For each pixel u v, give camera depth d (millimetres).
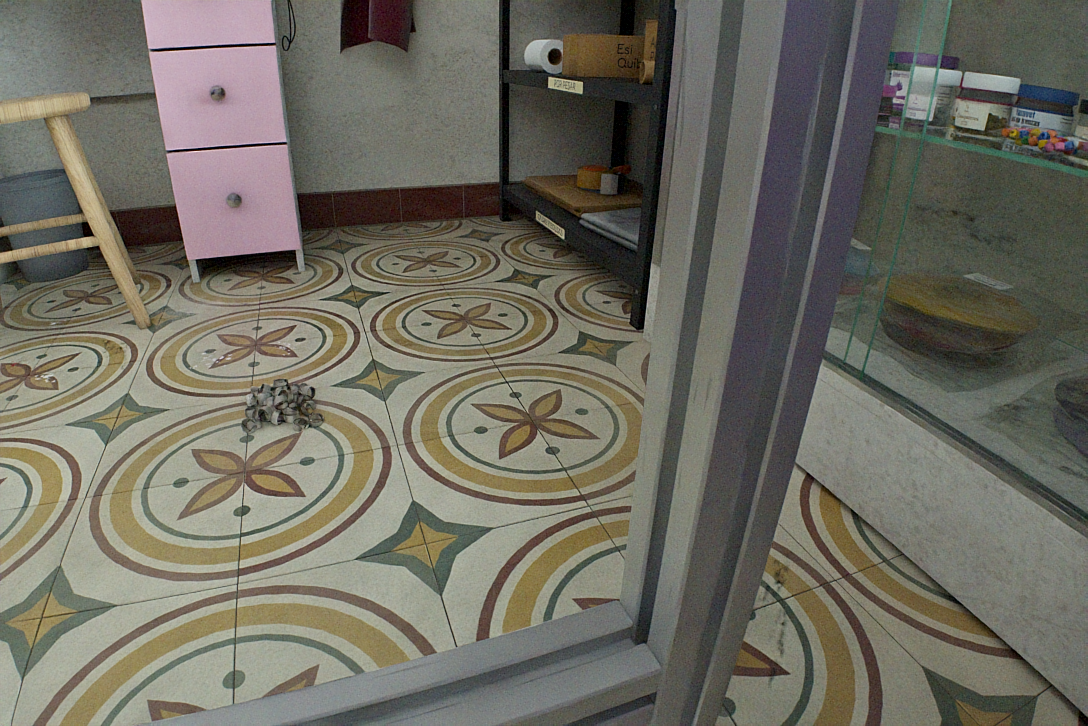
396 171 1839
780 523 716
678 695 313
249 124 1294
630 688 292
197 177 1303
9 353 1071
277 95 1288
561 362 1079
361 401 948
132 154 1572
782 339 232
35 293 1351
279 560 649
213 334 1159
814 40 174
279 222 1405
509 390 988
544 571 645
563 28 1818
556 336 1177
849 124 192
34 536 656
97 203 1082
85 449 813
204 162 1295
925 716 486
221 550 658
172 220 1675
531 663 305
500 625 582
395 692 282
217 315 1242
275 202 1383
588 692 284
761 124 183
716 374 224
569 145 1987
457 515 721
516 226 1904
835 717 492
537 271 1521
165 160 1609
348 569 641
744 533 271
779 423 244
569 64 1395
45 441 826
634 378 1031
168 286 1391
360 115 1736
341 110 1713
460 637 569
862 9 175
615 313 1286
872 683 520
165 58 1181
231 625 569
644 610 319
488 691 296
